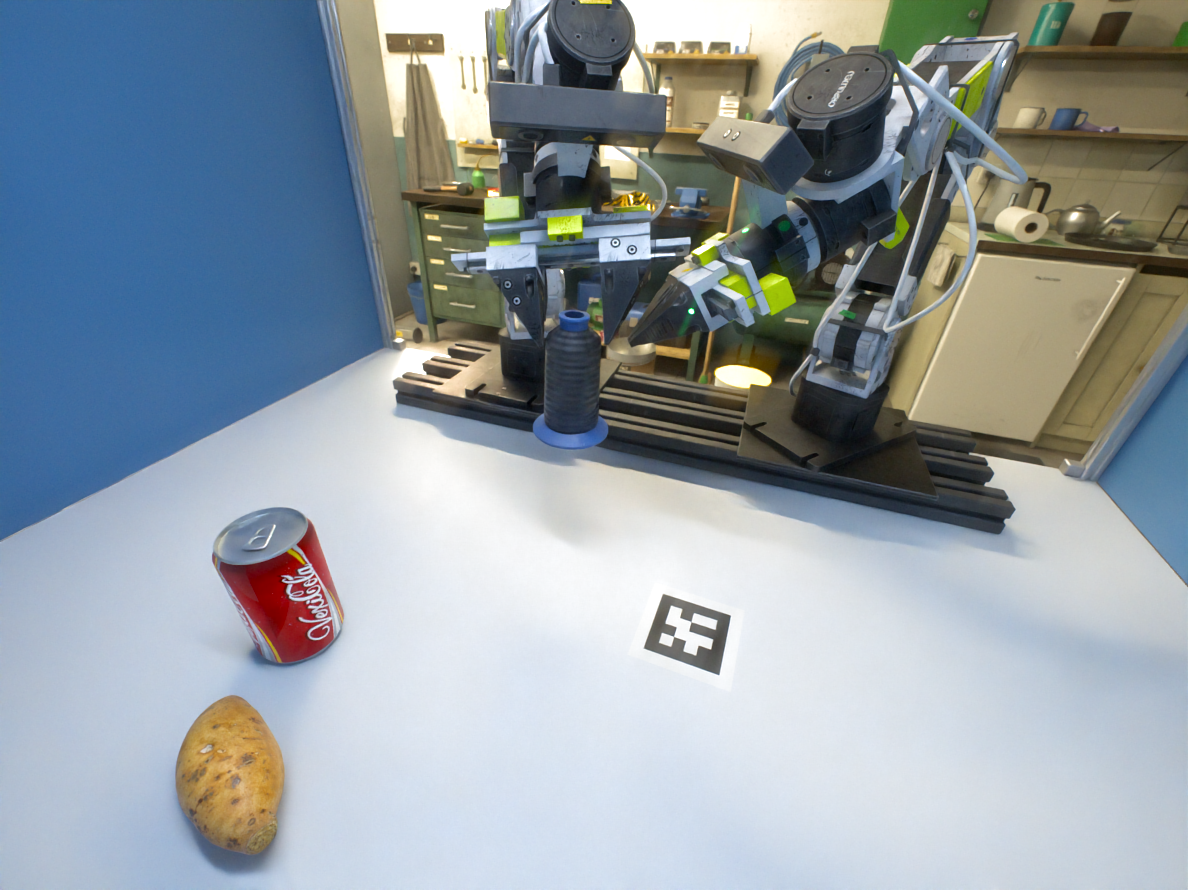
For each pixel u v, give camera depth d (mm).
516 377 765
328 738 365
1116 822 341
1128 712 409
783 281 357
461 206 2981
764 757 367
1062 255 2013
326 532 545
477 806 333
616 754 364
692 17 2478
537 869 306
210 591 472
